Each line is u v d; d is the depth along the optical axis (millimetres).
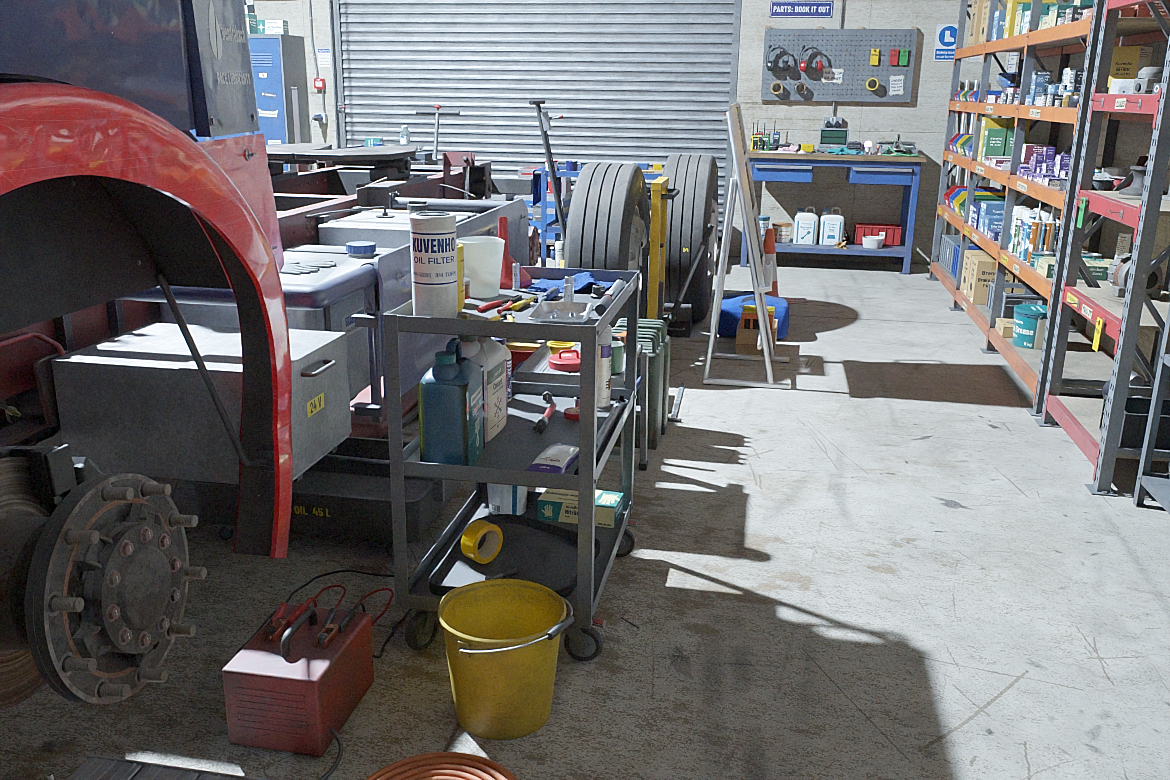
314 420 2655
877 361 5487
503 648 2163
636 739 2270
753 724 2330
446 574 2733
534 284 2904
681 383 5004
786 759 2209
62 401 2544
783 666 2566
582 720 2335
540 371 3339
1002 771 2180
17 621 1628
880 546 3252
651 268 5153
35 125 1435
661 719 2343
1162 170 3374
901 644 2676
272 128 8896
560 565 2794
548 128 6047
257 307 2286
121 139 1627
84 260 2005
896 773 2169
